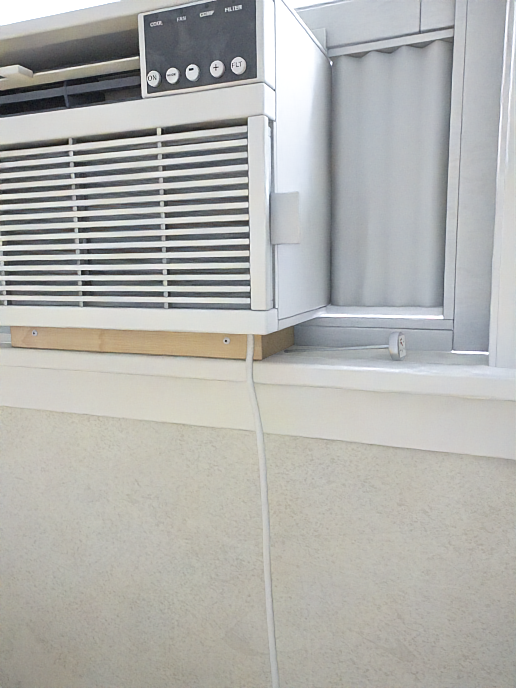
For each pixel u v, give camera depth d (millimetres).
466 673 596
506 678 581
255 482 658
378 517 608
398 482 594
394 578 611
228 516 678
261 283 498
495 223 524
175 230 524
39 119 562
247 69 475
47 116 558
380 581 617
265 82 479
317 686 664
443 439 557
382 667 630
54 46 604
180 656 733
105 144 539
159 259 552
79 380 716
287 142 533
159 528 718
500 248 525
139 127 522
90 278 567
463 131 594
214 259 567
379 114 645
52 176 585
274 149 502
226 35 478
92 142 601
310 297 624
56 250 635
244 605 687
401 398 567
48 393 738
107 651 779
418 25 607
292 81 540
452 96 594
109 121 533
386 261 673
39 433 772
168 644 738
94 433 737
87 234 561
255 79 475
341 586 635
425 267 646
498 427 537
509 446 535
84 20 528
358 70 655
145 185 529
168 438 695
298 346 687
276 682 596
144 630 750
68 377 722
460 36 584
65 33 551
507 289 521
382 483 601
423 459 581
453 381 516
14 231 652
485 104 583
